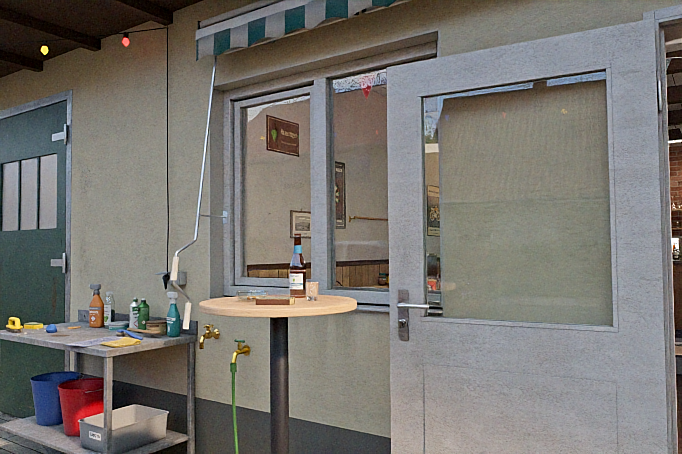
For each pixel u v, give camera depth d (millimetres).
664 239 1874
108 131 3706
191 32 3262
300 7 2589
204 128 3176
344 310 1796
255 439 2894
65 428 3159
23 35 3698
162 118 3391
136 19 3464
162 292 3347
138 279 3482
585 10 2037
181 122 3290
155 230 3400
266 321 2873
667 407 1855
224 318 3045
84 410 3134
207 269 3131
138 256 3488
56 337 3115
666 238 1897
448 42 2341
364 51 2612
